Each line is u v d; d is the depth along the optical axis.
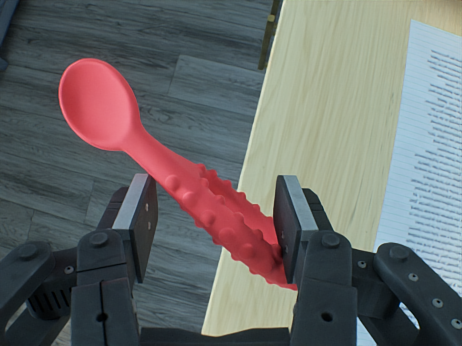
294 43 0.339
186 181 0.117
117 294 0.066
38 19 1.292
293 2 0.343
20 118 1.256
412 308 0.074
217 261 1.217
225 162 1.246
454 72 0.338
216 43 1.283
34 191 1.233
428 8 0.345
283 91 0.335
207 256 1.218
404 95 0.335
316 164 0.329
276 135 0.331
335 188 0.327
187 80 1.270
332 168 0.329
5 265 0.077
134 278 0.101
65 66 1.274
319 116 0.333
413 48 0.340
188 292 1.207
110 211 0.109
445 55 0.340
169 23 1.290
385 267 0.083
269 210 0.325
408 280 0.078
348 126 0.332
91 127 0.132
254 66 1.276
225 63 1.277
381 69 0.338
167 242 1.221
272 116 0.333
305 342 0.058
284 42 0.339
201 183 0.120
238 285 0.319
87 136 0.129
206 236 1.224
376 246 0.322
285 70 0.337
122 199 0.116
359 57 0.338
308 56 0.338
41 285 0.080
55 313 0.086
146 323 1.196
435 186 0.328
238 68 1.275
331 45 0.339
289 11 0.342
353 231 0.324
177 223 1.227
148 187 0.116
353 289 0.069
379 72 0.337
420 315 0.071
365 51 0.339
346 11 0.343
